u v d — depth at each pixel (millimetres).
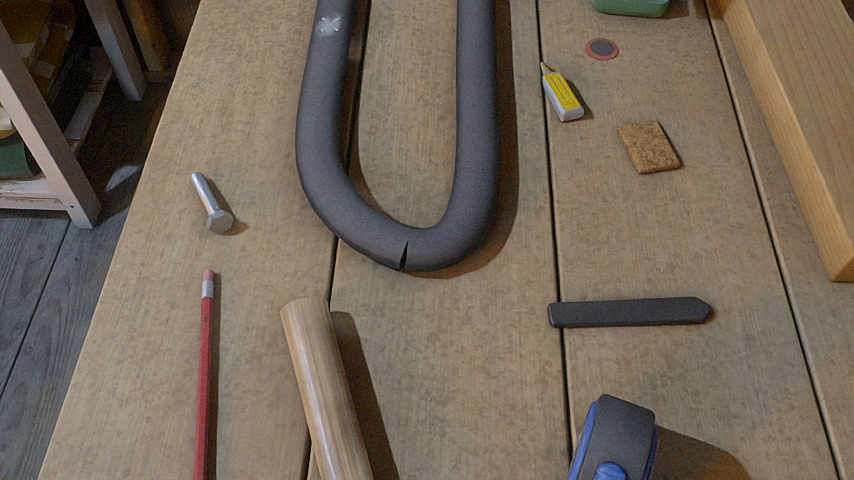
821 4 674
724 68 683
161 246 560
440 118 640
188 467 464
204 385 488
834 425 482
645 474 404
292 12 721
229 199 587
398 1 732
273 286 541
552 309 524
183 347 512
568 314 522
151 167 605
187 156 613
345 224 549
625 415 420
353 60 682
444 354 510
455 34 704
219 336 517
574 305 526
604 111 646
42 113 1440
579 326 521
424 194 591
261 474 461
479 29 675
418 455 469
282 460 467
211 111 643
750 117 643
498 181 581
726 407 489
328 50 657
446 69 676
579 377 501
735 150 621
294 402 489
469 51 659
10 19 1589
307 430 478
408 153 616
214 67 675
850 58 632
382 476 461
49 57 1619
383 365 505
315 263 552
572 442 477
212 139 624
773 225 576
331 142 597
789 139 599
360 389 495
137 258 554
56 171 1517
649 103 652
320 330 493
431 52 689
